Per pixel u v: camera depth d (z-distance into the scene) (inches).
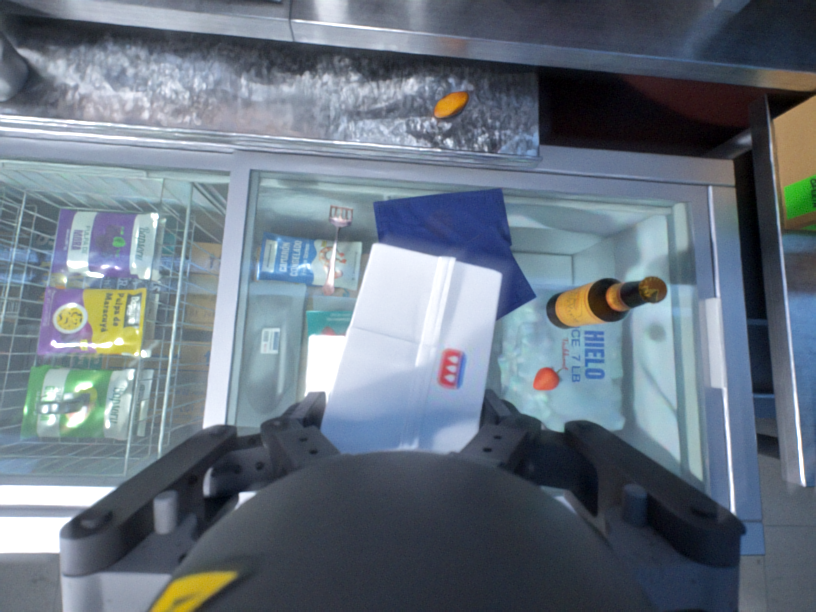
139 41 24.93
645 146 42.28
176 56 24.99
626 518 3.63
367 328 6.71
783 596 58.19
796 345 27.14
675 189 28.74
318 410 6.46
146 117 24.30
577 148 28.30
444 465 2.06
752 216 60.41
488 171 27.74
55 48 24.43
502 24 23.75
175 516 3.62
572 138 41.32
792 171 27.94
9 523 22.20
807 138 27.07
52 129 24.26
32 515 22.42
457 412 6.31
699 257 28.15
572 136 40.96
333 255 25.76
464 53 24.56
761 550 25.42
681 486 3.68
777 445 28.67
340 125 25.25
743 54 24.87
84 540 3.05
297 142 24.62
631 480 3.83
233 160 26.36
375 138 25.33
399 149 24.97
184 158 26.71
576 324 24.17
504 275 26.87
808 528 59.88
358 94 25.65
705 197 28.85
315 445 4.20
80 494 23.42
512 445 4.14
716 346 26.61
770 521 59.56
